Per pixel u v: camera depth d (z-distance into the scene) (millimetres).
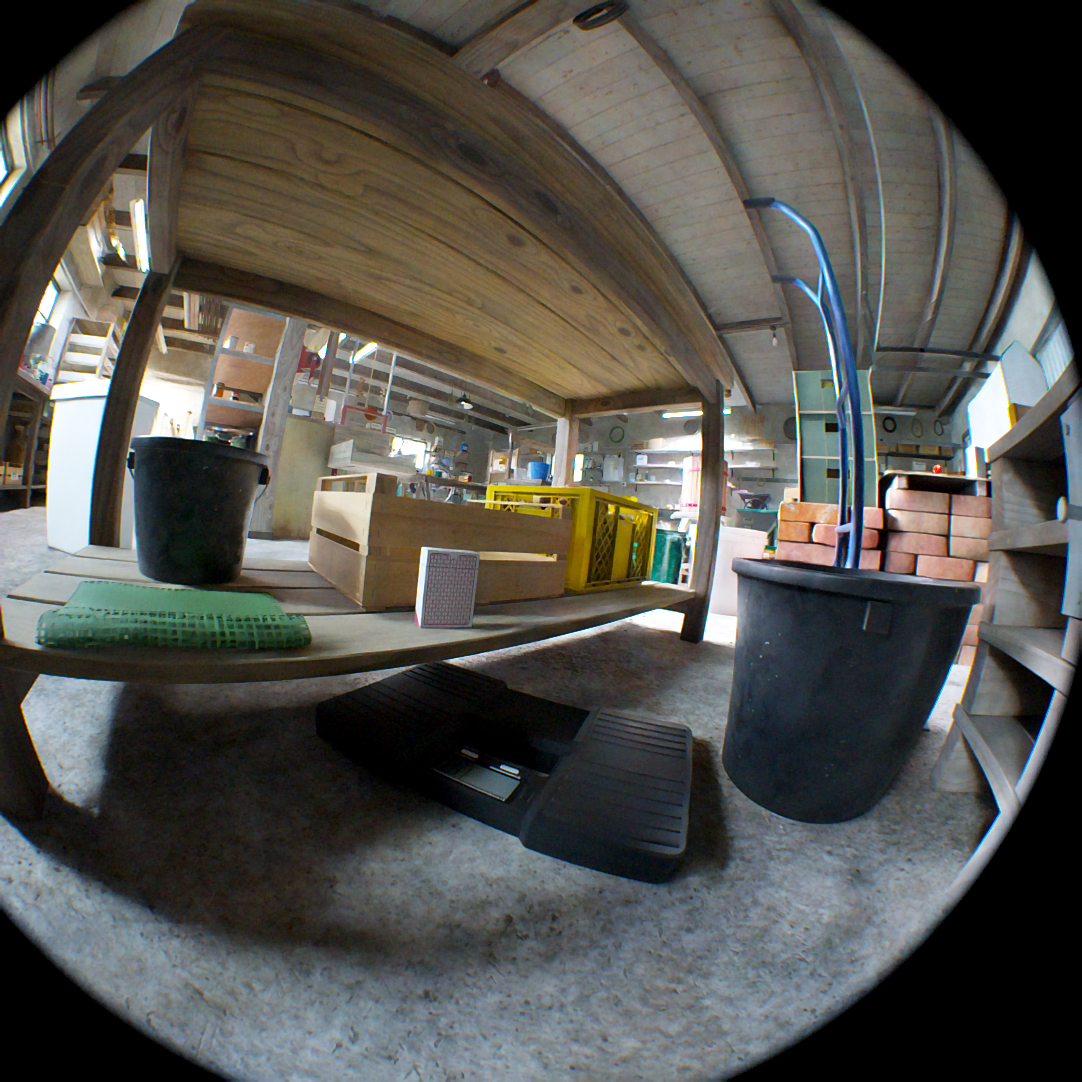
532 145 327
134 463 392
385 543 465
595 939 137
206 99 174
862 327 2044
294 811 245
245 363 2220
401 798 298
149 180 237
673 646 885
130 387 484
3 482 937
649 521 972
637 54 761
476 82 253
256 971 74
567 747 359
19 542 651
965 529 437
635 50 736
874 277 1521
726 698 550
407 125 254
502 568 593
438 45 842
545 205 397
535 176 384
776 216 1579
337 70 184
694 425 6023
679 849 188
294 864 183
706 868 188
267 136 280
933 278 960
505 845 247
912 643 157
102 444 459
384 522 462
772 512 2734
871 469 752
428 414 8161
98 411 750
